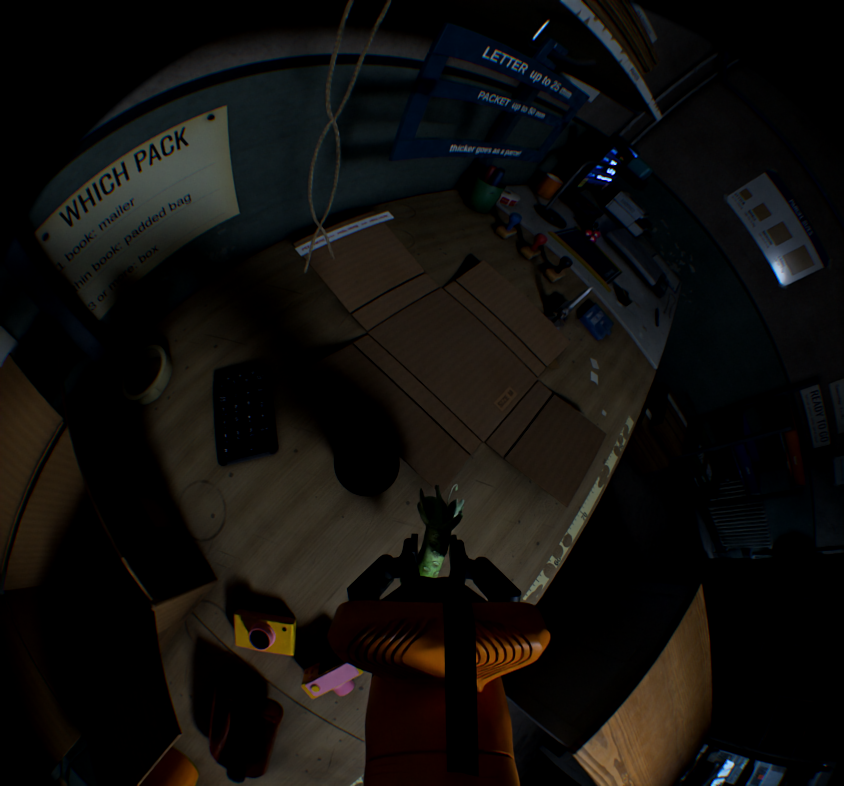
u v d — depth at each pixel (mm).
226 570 280
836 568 823
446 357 439
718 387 1474
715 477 1813
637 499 1887
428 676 103
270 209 288
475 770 70
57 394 124
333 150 250
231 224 252
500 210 597
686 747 602
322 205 367
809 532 1302
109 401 218
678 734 573
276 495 322
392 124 252
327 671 269
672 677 561
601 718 470
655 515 1959
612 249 815
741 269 820
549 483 435
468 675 89
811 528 1270
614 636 728
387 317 413
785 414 1004
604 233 838
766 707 818
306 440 347
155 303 239
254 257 339
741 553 2155
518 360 493
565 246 664
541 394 494
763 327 942
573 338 572
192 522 270
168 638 207
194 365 291
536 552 446
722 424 1623
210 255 270
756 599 1408
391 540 369
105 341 173
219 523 287
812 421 930
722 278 959
